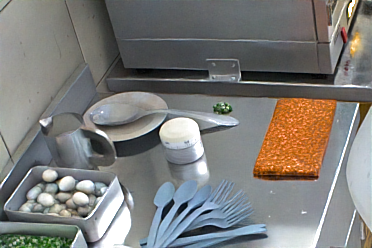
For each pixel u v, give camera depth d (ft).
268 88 5.080
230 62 5.076
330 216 4.187
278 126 4.572
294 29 4.774
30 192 4.347
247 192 4.264
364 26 5.366
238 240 4.028
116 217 4.280
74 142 4.387
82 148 4.445
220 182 4.352
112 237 4.178
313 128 4.502
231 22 4.855
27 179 4.366
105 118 4.883
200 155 4.511
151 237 4.036
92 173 4.311
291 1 4.632
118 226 4.229
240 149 4.522
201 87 5.217
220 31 4.926
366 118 2.198
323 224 4.039
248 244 3.999
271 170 4.308
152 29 5.047
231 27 4.883
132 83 5.343
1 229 4.162
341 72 5.020
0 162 4.380
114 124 4.818
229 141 4.587
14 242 4.079
